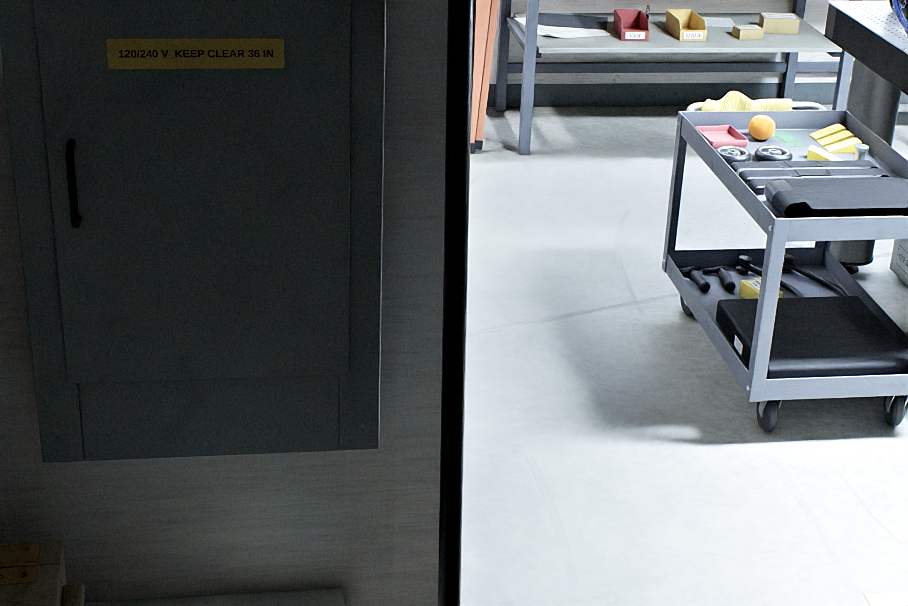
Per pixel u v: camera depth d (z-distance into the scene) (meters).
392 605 1.836
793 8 6.028
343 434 1.608
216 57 1.402
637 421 3.693
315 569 1.796
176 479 1.712
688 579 3.084
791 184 3.493
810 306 3.880
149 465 1.699
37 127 1.411
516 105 6.073
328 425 1.601
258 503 1.743
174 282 1.497
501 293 4.370
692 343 4.111
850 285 4.109
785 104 4.150
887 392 3.577
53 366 1.523
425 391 1.709
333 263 1.513
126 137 1.424
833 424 3.716
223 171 1.453
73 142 1.410
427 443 1.740
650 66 6.033
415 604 1.840
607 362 3.985
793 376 3.558
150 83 1.404
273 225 1.485
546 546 3.175
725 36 5.610
